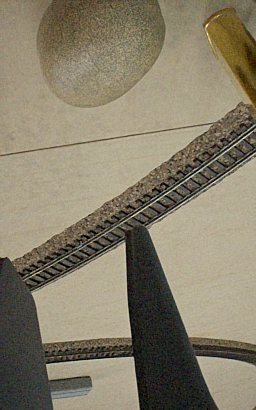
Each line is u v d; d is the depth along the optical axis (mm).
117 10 140
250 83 167
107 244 313
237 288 439
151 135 244
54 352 444
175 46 203
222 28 187
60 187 261
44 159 240
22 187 253
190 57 209
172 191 277
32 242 298
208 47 207
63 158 243
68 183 260
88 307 396
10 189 252
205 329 512
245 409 995
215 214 323
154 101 226
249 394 871
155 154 257
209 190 298
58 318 400
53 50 150
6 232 283
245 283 434
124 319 436
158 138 248
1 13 172
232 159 266
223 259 383
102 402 664
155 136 246
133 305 54
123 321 439
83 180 261
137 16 142
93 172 257
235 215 330
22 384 63
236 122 245
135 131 239
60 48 148
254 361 652
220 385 752
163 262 362
